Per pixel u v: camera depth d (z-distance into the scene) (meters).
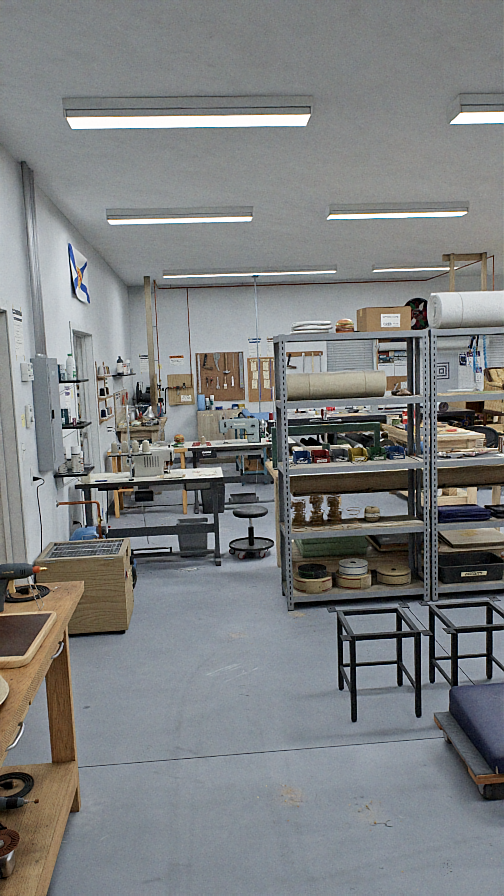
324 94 3.395
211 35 2.737
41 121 3.612
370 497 8.157
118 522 7.366
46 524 4.615
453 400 4.482
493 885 2.151
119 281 10.023
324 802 2.585
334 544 5.061
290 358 11.534
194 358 11.406
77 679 3.687
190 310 11.305
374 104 3.556
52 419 4.478
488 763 2.548
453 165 4.767
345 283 11.455
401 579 4.669
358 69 3.116
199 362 11.388
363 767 2.796
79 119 3.358
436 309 4.522
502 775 2.506
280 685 3.529
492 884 2.155
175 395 11.438
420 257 9.207
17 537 4.007
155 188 5.072
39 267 4.571
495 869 2.217
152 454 5.647
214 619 4.472
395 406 10.693
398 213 5.883
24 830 2.180
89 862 2.319
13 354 3.938
